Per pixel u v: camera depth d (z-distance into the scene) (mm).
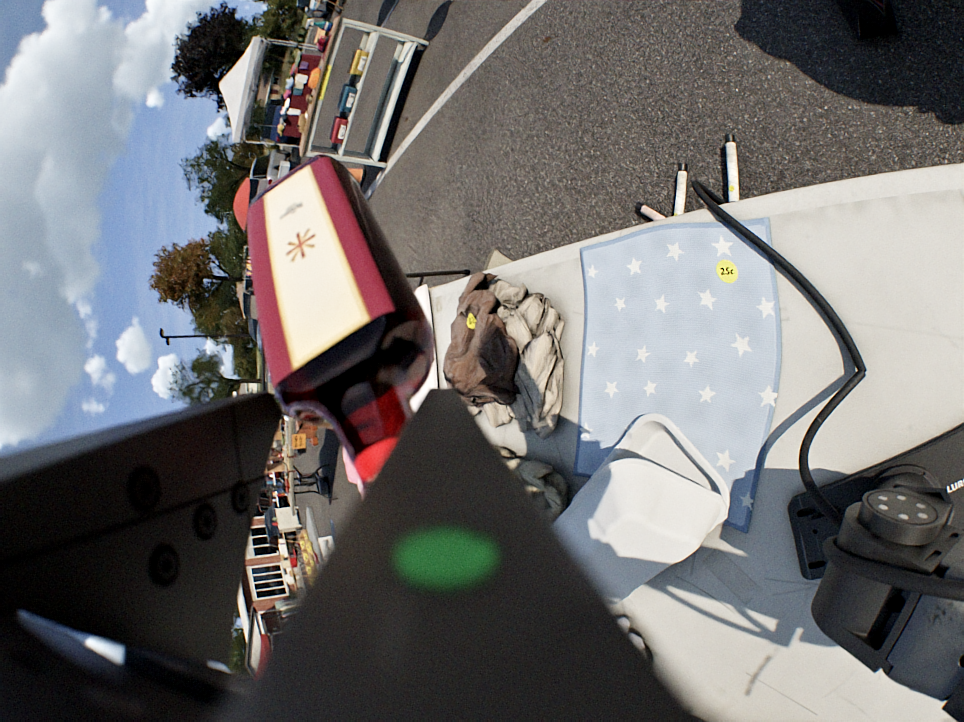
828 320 206
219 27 18731
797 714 162
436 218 2324
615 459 361
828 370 207
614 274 384
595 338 410
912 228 137
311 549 2950
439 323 720
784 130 677
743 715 209
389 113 2812
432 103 2382
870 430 175
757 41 654
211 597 57
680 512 245
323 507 6736
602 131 1213
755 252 253
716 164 874
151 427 51
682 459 315
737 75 745
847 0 334
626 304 373
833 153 578
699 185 310
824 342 209
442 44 2261
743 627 241
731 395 279
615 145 1173
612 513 255
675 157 985
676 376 327
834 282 199
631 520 243
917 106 339
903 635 58
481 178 1889
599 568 280
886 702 95
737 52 720
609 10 1068
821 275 208
